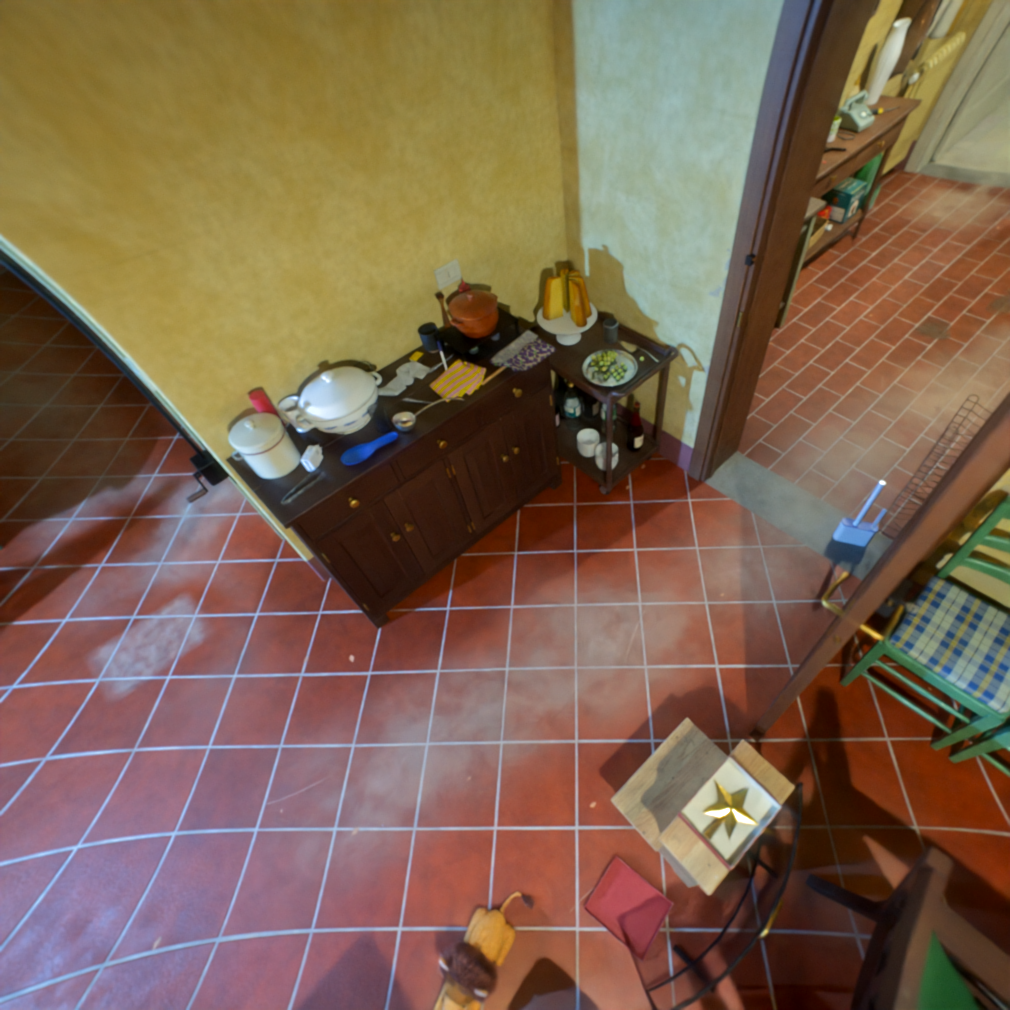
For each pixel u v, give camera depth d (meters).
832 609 1.419
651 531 2.821
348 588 2.274
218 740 2.338
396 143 1.837
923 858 1.201
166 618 2.692
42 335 4.078
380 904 1.971
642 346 2.568
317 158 1.701
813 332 3.654
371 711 2.371
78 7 1.345
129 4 1.374
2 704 2.504
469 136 1.999
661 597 2.599
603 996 1.795
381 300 2.117
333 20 1.576
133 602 2.755
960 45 4.170
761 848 2.001
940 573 2.051
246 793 2.210
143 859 2.111
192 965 1.931
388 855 2.057
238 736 2.343
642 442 2.940
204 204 1.574
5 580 2.876
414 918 1.941
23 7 1.319
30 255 1.437
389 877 2.016
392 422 2.094
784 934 1.858
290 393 2.069
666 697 2.329
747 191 1.829
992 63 4.435
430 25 1.733
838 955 1.826
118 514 3.091
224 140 1.535
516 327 2.325
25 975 1.998
